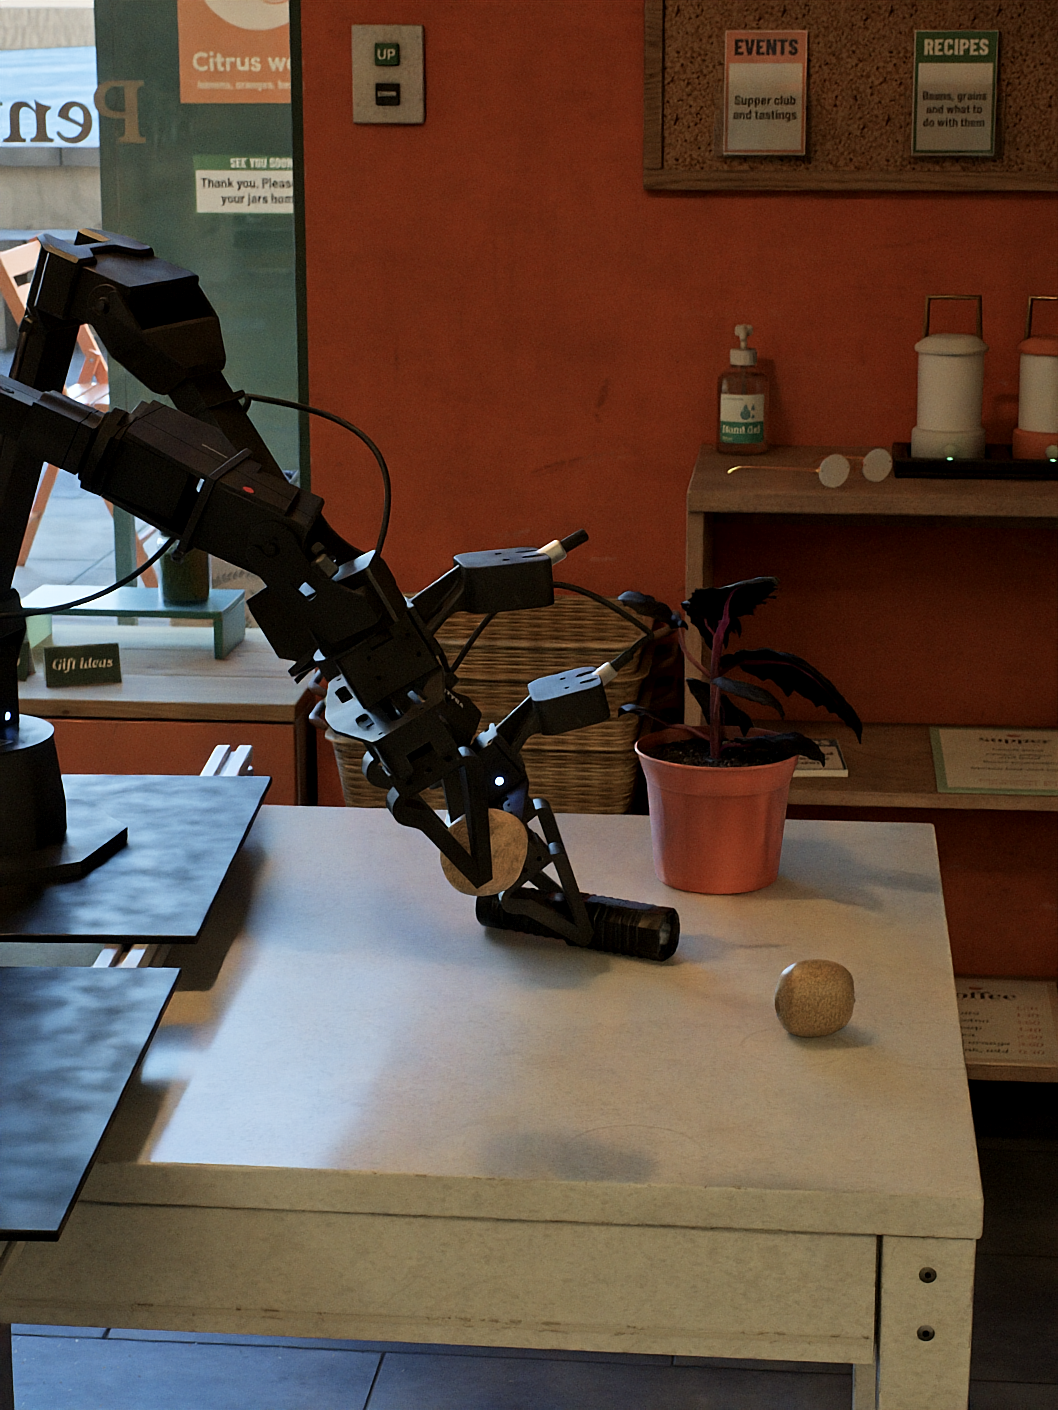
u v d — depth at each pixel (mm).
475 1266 1512
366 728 1480
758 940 1870
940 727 3564
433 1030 1706
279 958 1837
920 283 3469
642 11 3424
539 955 1841
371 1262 1518
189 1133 1551
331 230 3530
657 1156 1518
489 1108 1585
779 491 3192
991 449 3350
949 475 3273
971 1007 3539
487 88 3466
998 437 3505
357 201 3517
